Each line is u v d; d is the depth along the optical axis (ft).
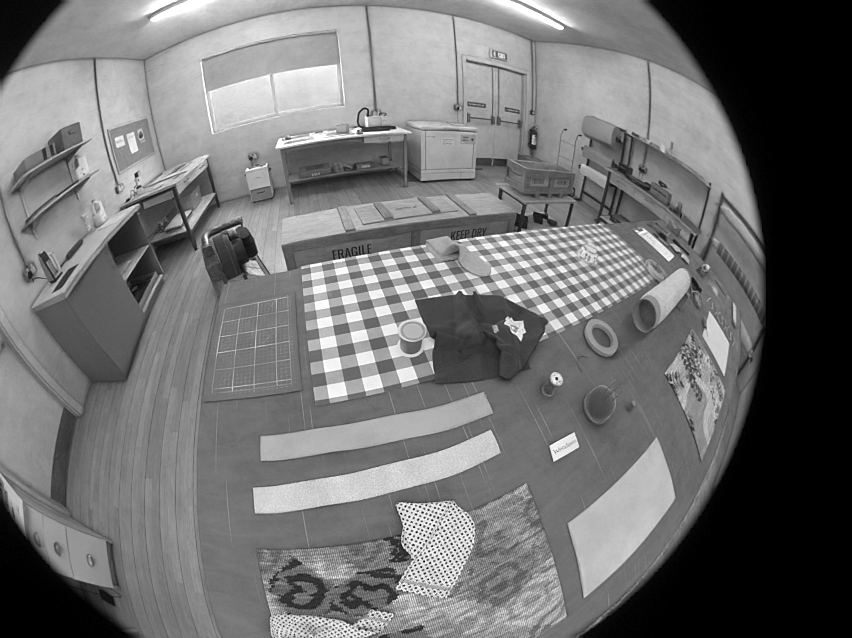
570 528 0.687
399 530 0.974
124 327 5.202
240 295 2.432
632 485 0.663
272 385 1.701
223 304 2.356
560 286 2.155
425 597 0.628
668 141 3.847
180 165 10.124
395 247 7.055
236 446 1.371
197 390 4.889
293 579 0.750
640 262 2.317
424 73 10.531
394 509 1.070
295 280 2.527
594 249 2.306
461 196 7.765
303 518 1.050
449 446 1.307
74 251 4.378
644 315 1.403
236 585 0.667
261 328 2.094
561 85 8.974
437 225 6.782
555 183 6.799
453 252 2.586
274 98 10.408
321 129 11.833
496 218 6.958
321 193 12.080
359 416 1.516
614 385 1.291
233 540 0.902
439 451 1.286
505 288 2.211
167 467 3.494
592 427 1.133
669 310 1.226
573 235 2.848
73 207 4.621
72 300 3.365
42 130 2.307
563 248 2.627
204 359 5.515
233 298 2.408
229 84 9.273
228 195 12.888
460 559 0.772
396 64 10.101
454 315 2.030
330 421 1.502
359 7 7.726
